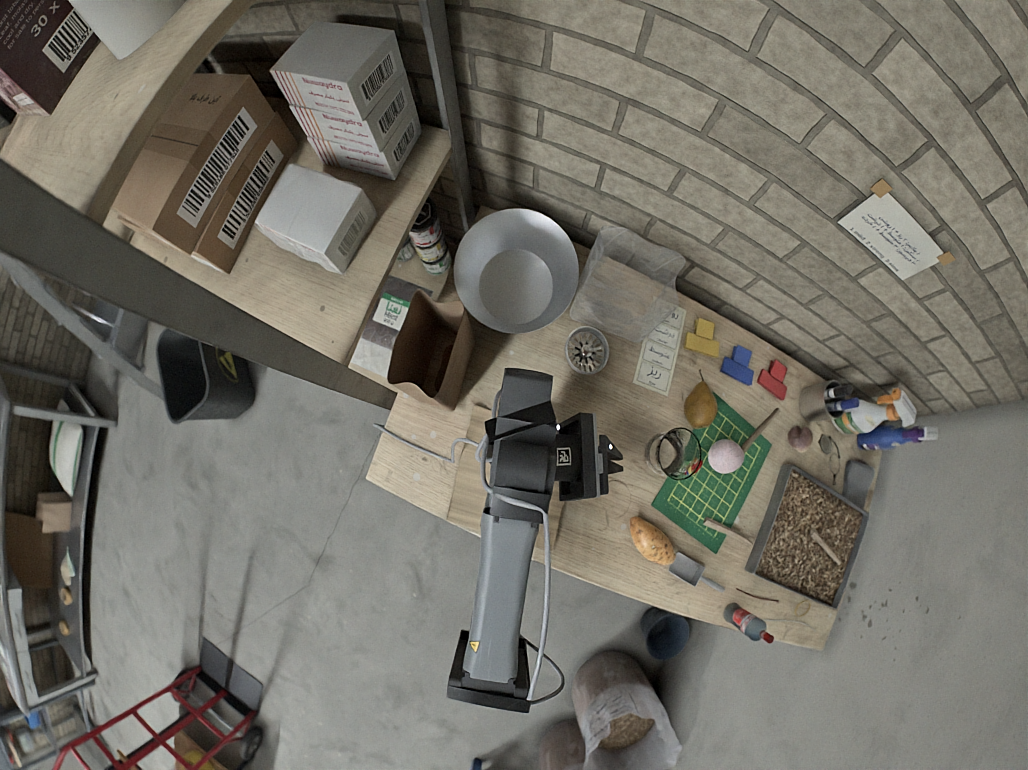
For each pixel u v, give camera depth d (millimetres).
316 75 361
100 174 119
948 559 432
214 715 1220
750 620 590
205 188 424
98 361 1530
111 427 1442
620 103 427
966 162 183
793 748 593
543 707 1385
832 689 592
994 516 341
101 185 119
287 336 369
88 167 120
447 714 1375
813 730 572
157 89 125
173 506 1451
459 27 391
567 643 1423
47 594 1176
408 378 647
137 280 170
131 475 1460
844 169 324
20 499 1003
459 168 637
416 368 675
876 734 399
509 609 379
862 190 329
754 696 836
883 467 729
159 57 130
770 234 503
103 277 141
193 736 1278
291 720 1341
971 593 338
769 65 274
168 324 210
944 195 239
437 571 1453
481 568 388
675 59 330
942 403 537
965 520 418
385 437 719
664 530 705
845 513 685
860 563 697
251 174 503
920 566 505
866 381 678
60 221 97
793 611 682
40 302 638
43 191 78
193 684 1303
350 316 540
